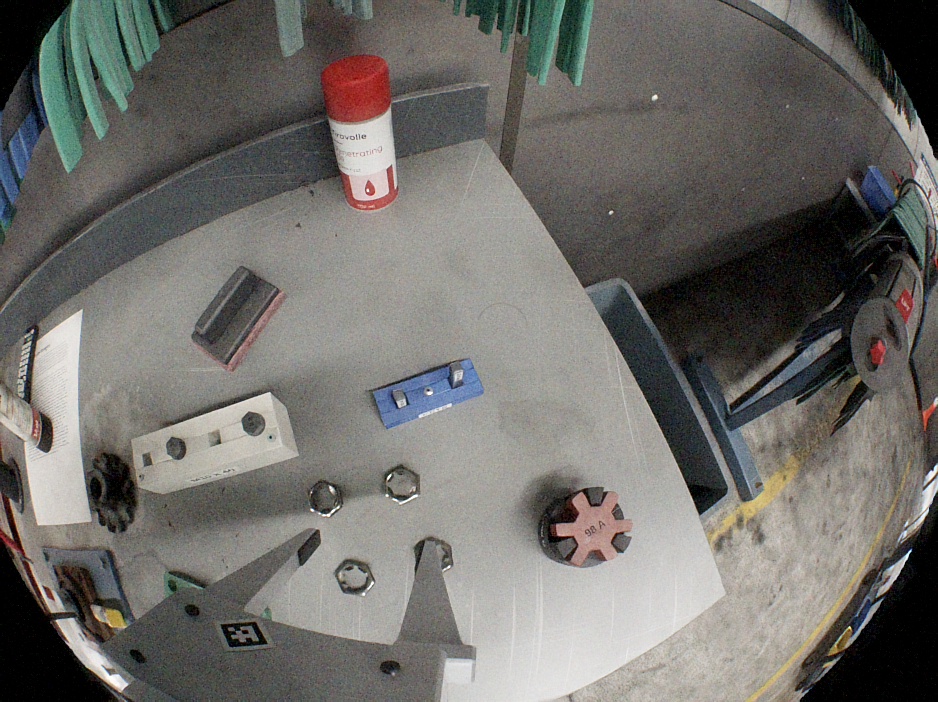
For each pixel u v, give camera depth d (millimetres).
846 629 448
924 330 1140
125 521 285
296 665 84
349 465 341
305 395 368
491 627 280
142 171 372
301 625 269
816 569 938
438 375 369
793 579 946
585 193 798
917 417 1202
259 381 371
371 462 343
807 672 520
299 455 342
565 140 645
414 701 75
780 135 839
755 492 1082
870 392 402
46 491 265
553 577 301
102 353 370
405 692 79
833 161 1152
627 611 283
